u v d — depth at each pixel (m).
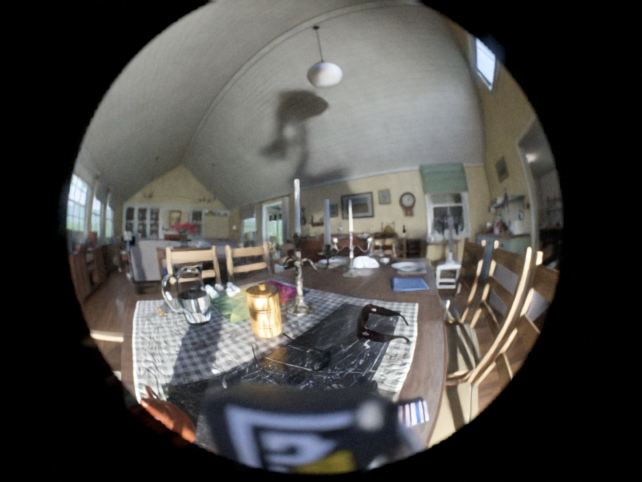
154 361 0.098
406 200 2.969
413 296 0.570
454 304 0.781
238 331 0.376
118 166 1.231
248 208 6.368
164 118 1.704
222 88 2.256
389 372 0.201
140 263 1.765
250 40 0.998
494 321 0.225
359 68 1.621
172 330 0.262
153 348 0.137
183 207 5.511
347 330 0.402
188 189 5.898
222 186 6.104
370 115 2.371
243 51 1.259
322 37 1.168
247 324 0.426
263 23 0.624
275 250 0.625
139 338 0.126
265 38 1.090
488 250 1.436
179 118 2.225
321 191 4.344
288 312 0.528
